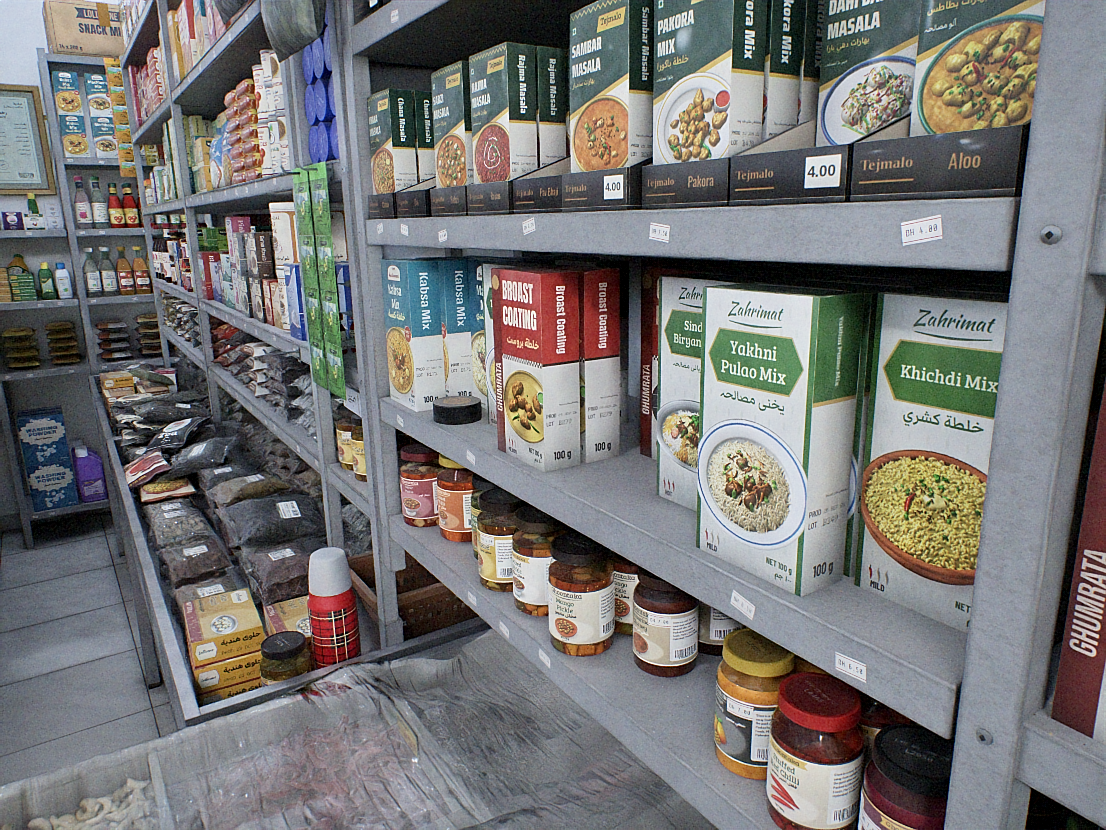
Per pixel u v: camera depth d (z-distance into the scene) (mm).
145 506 2033
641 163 607
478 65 790
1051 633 391
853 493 539
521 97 758
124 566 3631
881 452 507
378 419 1164
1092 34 321
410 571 1563
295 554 1457
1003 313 429
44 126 3836
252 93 1647
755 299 519
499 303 827
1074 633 379
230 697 1210
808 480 506
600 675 771
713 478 580
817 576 532
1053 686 422
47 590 3405
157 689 2657
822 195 460
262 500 1604
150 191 3330
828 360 493
